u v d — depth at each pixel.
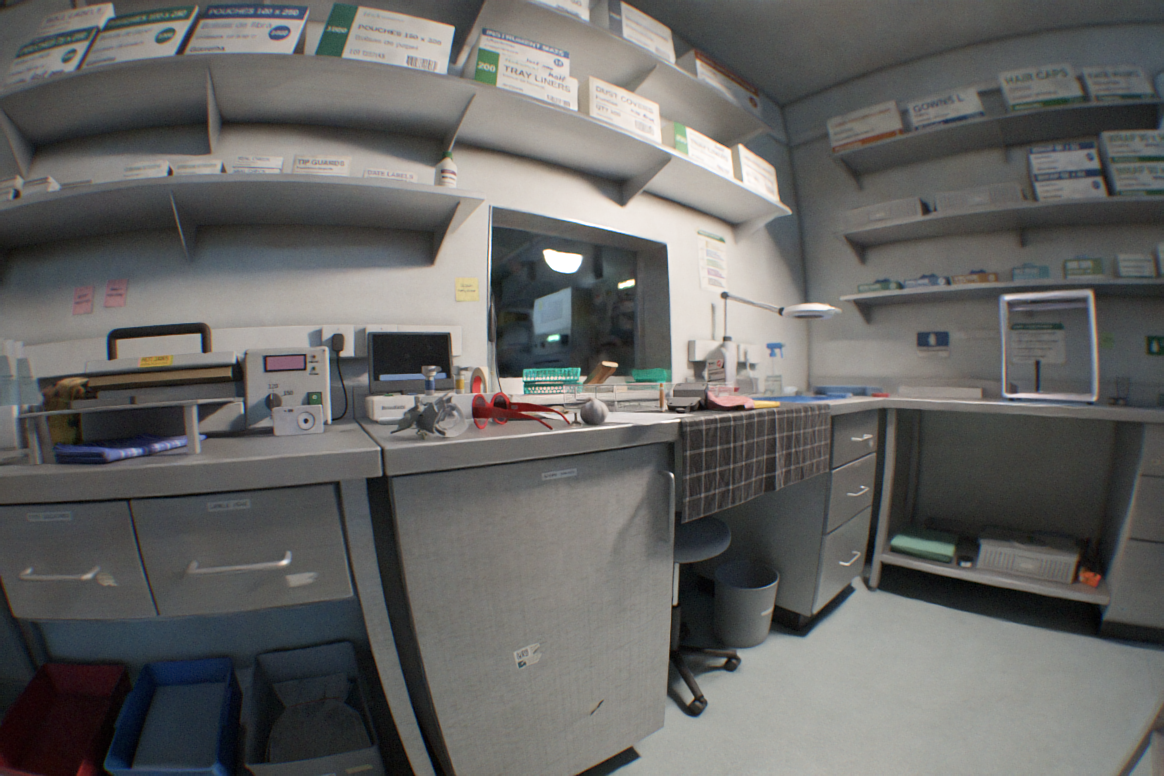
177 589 0.350
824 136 2.154
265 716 0.636
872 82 1.784
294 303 0.950
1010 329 1.474
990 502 1.596
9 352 0.322
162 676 0.576
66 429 0.404
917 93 1.581
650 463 0.814
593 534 0.743
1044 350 1.331
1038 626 0.996
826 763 0.767
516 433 0.645
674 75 1.365
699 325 1.863
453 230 1.171
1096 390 0.882
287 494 0.453
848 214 1.895
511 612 0.653
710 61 1.469
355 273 1.045
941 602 1.410
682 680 1.229
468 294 1.250
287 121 0.837
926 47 1.369
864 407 1.434
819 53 1.714
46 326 0.470
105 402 0.376
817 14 1.397
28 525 0.199
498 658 0.639
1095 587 0.828
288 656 0.811
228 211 0.735
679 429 0.827
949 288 1.531
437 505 0.578
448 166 0.991
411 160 1.097
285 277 0.927
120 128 0.501
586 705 0.755
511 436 0.623
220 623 0.815
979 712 0.742
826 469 1.236
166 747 0.389
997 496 1.565
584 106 1.145
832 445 1.320
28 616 0.171
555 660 0.707
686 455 0.835
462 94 0.917
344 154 0.972
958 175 1.543
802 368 2.446
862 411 1.491
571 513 0.714
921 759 0.669
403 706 0.548
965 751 0.628
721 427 0.896
